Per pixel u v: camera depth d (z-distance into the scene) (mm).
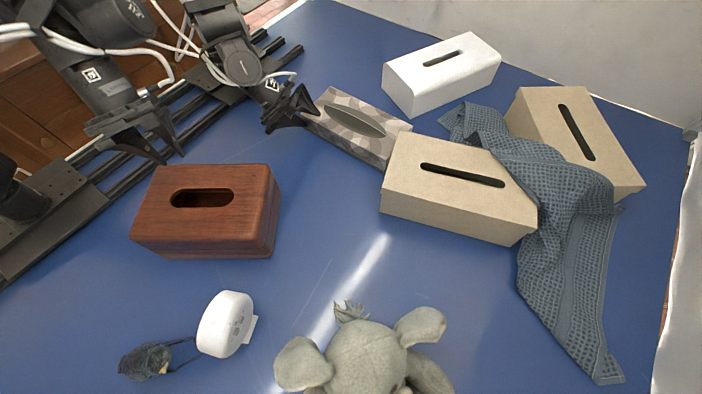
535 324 481
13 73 890
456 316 489
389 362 297
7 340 479
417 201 503
